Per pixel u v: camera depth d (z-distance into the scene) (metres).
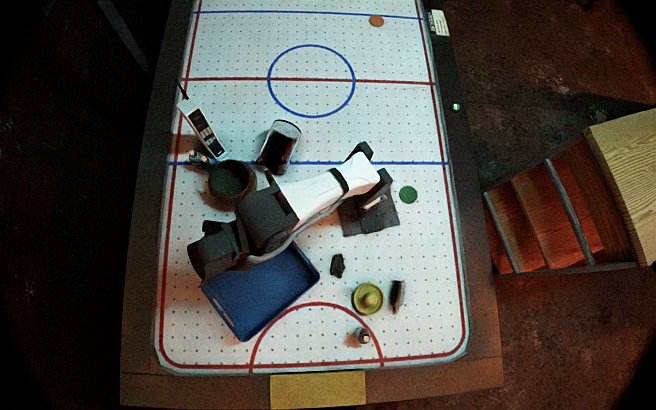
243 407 0.803
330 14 1.213
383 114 1.106
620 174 0.898
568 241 1.365
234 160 0.906
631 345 1.720
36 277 0.974
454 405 1.566
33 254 0.967
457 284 0.965
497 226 1.589
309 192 0.465
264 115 1.066
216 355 0.853
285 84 1.106
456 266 0.980
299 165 1.028
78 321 1.192
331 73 1.135
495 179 1.945
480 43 2.249
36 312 0.954
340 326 0.904
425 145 1.087
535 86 2.189
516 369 1.640
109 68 1.432
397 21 1.233
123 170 1.604
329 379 0.838
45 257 1.029
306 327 0.895
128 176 1.657
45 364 0.953
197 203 0.965
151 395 0.787
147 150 0.975
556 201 1.415
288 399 0.815
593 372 1.660
